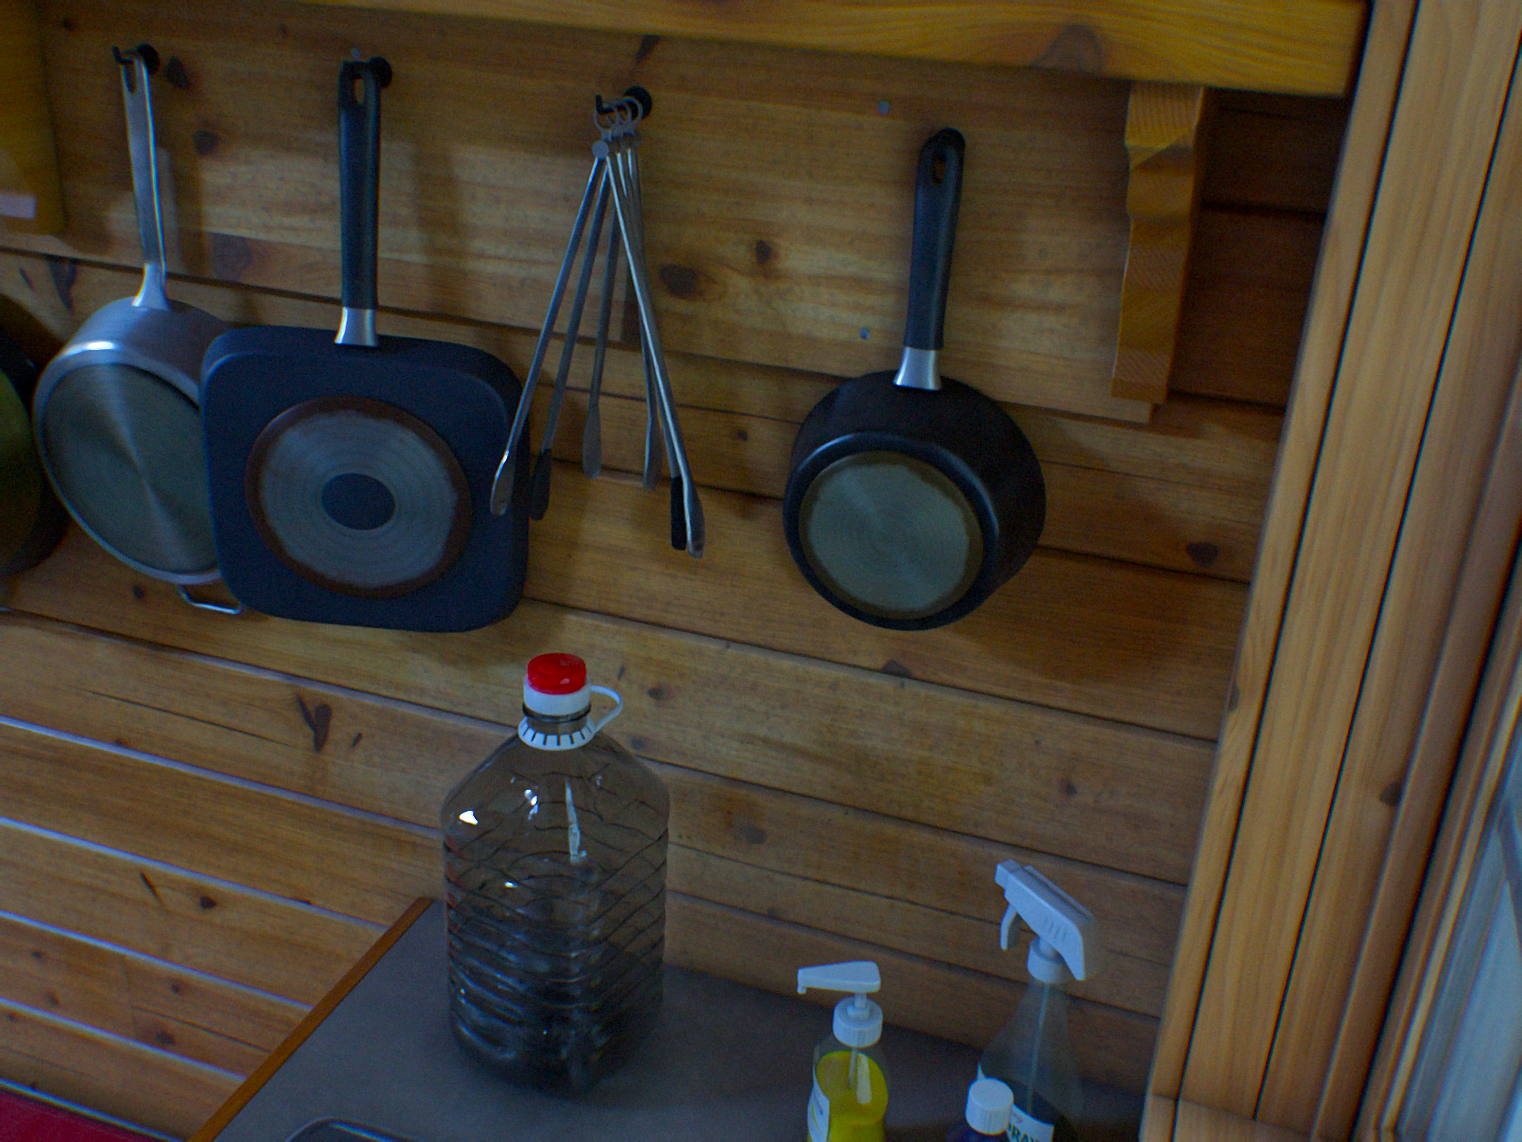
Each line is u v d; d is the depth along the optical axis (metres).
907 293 1.048
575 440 1.203
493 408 1.166
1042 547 1.113
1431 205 0.720
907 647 1.175
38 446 1.286
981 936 1.253
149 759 1.504
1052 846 1.199
